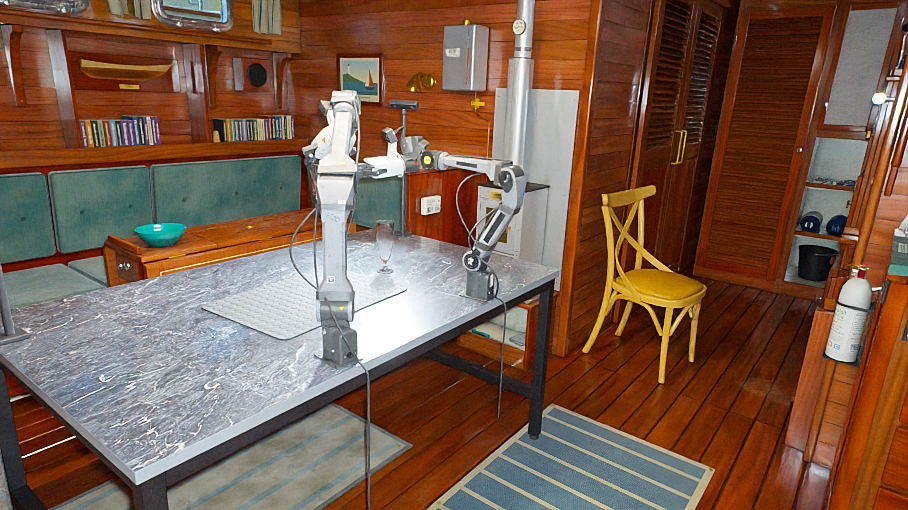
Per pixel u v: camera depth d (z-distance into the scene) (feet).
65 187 9.133
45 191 8.943
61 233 9.310
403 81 10.793
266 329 4.792
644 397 8.625
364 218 12.008
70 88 9.120
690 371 9.520
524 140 8.924
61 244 9.374
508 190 5.233
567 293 9.471
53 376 3.951
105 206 9.686
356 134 11.890
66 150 9.198
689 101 12.291
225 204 11.458
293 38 12.225
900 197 6.162
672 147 11.803
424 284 6.104
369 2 10.917
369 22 11.022
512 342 9.807
